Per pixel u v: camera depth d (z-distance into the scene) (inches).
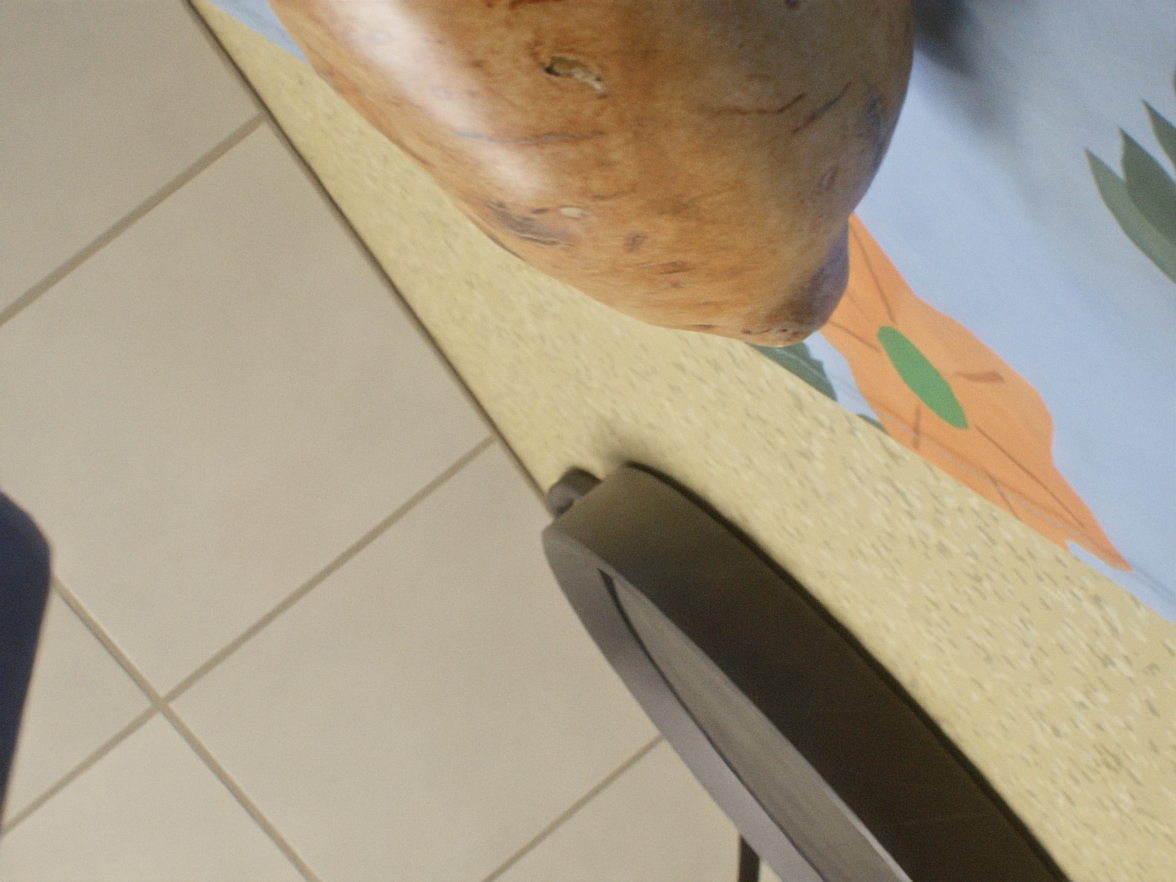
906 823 20.01
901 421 14.96
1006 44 10.00
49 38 25.44
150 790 28.50
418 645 29.24
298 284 27.28
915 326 13.50
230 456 27.60
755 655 20.57
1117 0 9.00
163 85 26.04
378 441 28.23
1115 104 9.59
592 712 30.44
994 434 13.66
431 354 28.15
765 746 23.41
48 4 25.33
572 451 25.65
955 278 12.45
